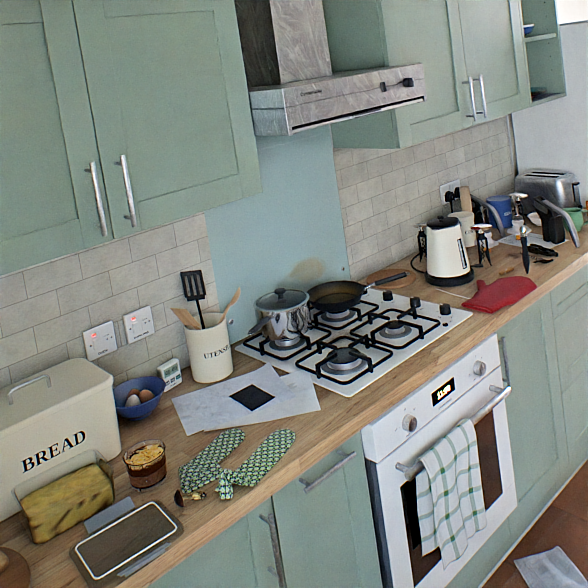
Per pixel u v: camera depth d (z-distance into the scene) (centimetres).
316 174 233.8
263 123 171.1
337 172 240.9
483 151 307.7
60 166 139.3
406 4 221.2
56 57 138.6
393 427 164.8
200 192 162.2
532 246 249.1
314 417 158.3
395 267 256.2
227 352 186.1
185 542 123.5
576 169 301.6
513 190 325.1
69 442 145.5
